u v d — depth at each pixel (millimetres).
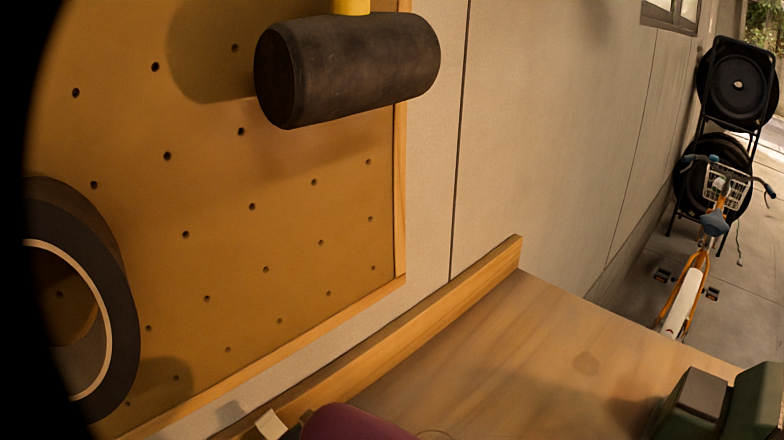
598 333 539
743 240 2445
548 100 598
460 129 445
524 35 486
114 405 114
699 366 472
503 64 471
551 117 625
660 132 1548
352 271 346
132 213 171
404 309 474
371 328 433
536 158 629
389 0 278
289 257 284
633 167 1273
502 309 577
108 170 152
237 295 251
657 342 520
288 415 334
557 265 914
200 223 214
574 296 611
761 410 267
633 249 1906
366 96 204
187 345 221
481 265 569
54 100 111
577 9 582
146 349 191
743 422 273
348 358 398
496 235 605
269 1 203
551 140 653
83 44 116
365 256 354
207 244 222
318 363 378
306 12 228
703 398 327
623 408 420
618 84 865
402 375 455
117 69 140
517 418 410
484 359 490
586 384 456
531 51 512
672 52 1336
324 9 238
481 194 530
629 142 1117
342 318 350
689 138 2904
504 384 455
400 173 353
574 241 962
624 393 441
